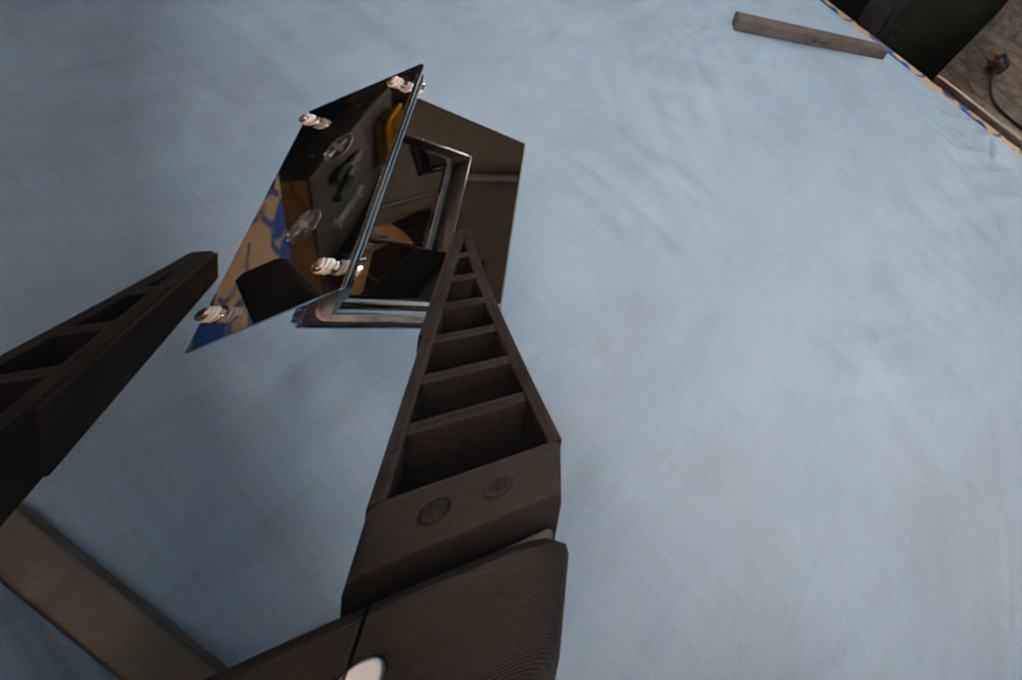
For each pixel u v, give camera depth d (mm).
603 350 256
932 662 227
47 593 136
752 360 291
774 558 227
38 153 207
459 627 68
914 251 434
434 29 356
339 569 167
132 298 110
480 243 178
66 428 89
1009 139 795
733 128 437
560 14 436
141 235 204
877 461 283
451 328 129
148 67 250
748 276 332
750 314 312
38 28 239
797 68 571
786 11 671
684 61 474
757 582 218
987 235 509
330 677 60
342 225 133
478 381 111
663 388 256
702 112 432
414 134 170
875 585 238
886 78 669
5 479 80
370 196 137
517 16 408
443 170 178
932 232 467
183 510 161
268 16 301
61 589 137
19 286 178
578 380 241
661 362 265
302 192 145
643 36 472
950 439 316
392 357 214
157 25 266
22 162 202
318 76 289
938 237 466
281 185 150
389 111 158
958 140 638
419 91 167
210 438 174
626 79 416
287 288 125
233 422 179
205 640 147
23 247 186
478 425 101
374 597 74
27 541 140
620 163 349
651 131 386
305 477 178
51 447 87
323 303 137
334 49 306
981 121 722
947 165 575
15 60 226
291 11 311
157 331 110
